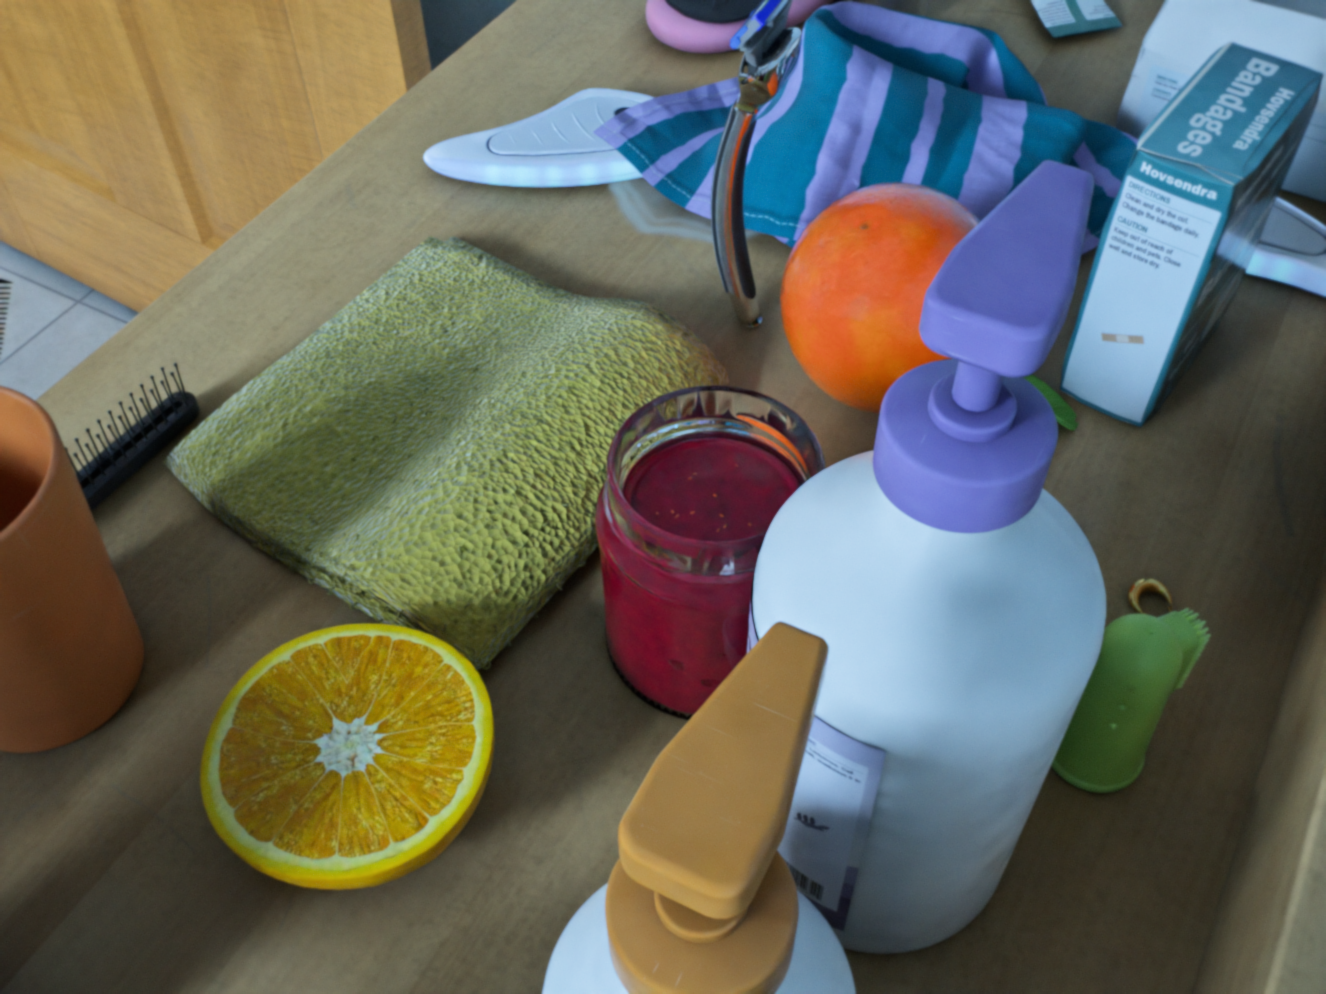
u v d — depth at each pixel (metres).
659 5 0.638
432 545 0.415
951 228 0.426
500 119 0.606
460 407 0.464
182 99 1.348
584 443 0.441
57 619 0.359
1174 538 0.443
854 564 0.263
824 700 0.267
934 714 0.257
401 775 0.350
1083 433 0.475
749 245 0.546
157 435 0.469
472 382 0.474
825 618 0.265
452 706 0.364
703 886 0.188
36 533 0.337
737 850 0.191
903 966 0.351
